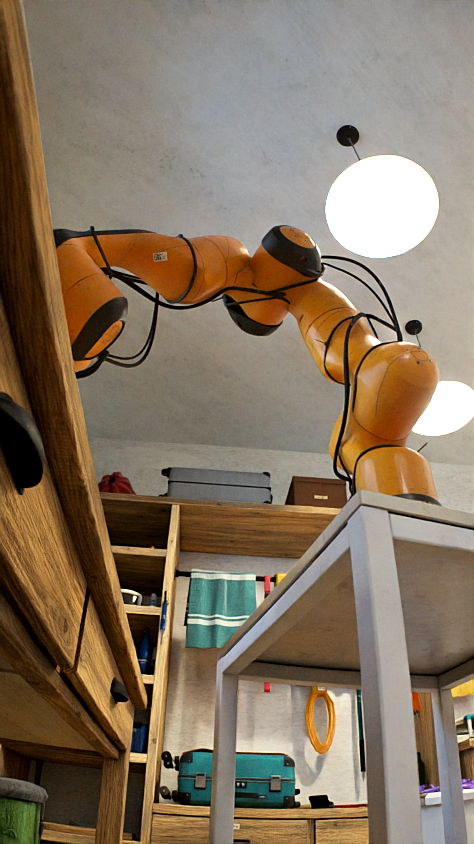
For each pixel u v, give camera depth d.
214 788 0.620
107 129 1.948
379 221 1.596
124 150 2.027
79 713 0.771
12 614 0.469
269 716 2.565
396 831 0.270
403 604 0.561
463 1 1.496
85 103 1.853
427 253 2.350
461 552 0.418
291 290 0.904
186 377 3.108
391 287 2.529
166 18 1.593
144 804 1.863
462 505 3.420
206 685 2.647
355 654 0.701
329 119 1.880
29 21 1.595
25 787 1.603
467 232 2.232
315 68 1.717
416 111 1.813
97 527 0.601
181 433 3.510
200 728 2.511
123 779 1.180
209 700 2.601
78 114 1.890
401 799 0.282
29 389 0.422
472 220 2.178
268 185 2.144
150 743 2.014
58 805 2.226
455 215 2.170
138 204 2.239
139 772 2.320
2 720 0.975
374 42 1.621
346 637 0.647
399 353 0.716
